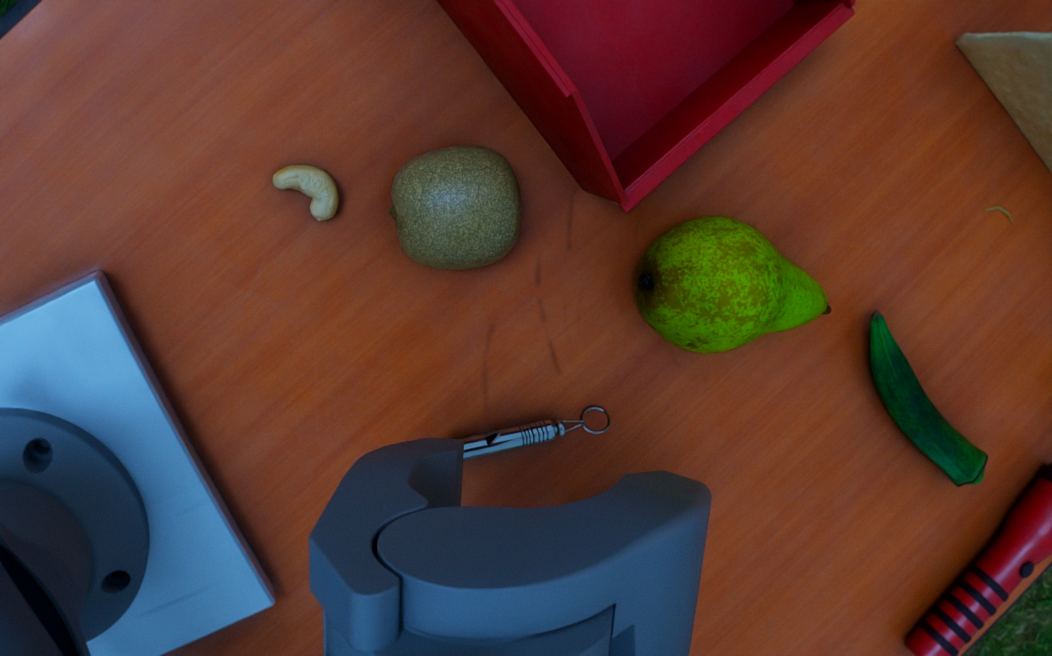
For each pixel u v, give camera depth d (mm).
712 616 468
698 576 254
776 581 475
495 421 405
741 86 358
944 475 493
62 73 319
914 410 448
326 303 370
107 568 334
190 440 365
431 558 195
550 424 403
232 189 348
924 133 434
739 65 378
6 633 233
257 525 384
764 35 388
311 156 354
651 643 223
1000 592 491
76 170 329
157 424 346
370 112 357
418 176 339
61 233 333
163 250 346
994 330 479
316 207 350
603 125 382
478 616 184
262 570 385
